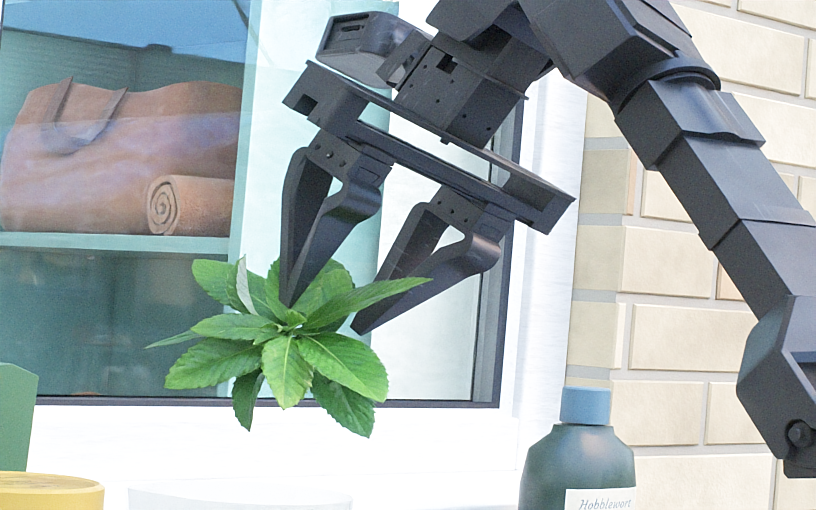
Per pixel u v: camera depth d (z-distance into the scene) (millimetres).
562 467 1283
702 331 1584
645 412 1533
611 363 1504
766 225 674
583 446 1294
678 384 1562
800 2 1666
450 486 1396
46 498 838
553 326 1524
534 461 1294
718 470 1606
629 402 1518
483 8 786
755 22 1626
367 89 802
